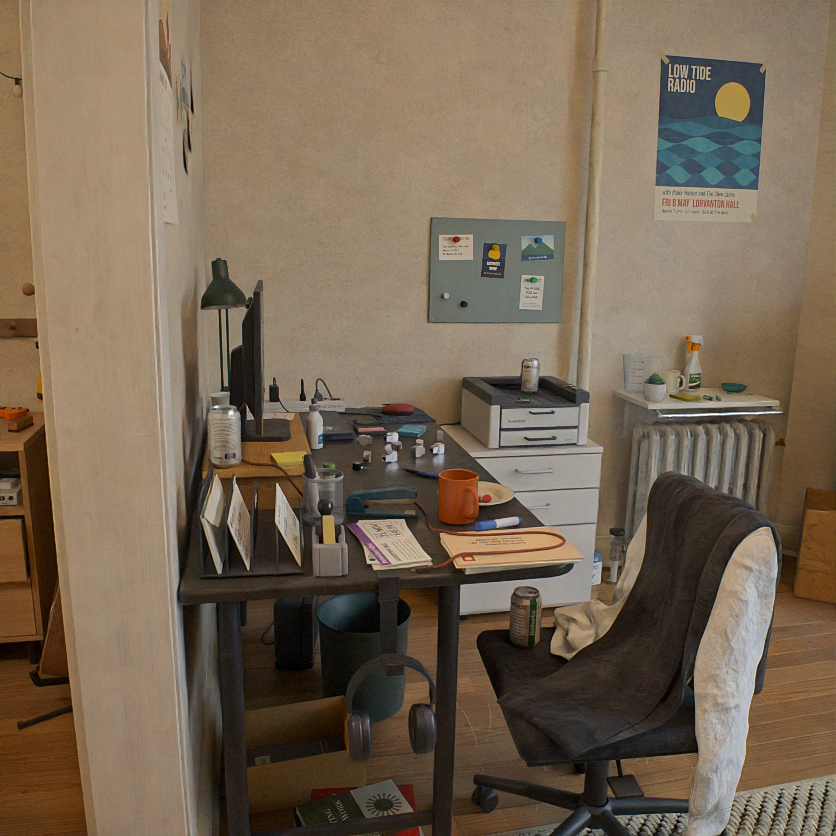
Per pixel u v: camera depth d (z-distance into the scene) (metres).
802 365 3.252
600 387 3.083
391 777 1.905
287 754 1.947
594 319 3.016
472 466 1.985
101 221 1.072
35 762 1.903
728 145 2.986
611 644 1.566
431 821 1.514
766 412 2.875
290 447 1.772
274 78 2.571
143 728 1.244
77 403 1.116
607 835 1.582
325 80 2.609
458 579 1.337
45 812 1.732
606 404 3.105
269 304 2.726
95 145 1.049
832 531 2.858
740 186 3.036
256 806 1.758
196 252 2.190
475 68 2.712
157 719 1.247
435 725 1.320
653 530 1.647
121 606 1.194
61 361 1.099
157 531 1.182
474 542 1.422
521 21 2.712
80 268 1.078
